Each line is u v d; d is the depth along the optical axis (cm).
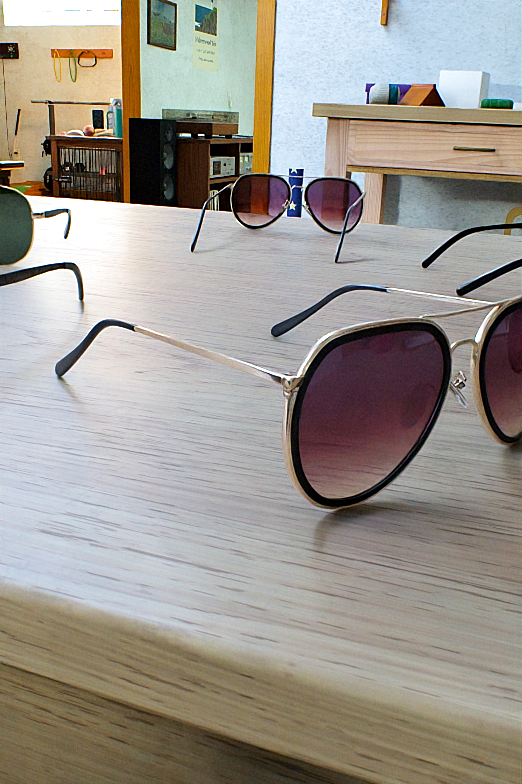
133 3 455.6
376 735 15.1
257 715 16.0
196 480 23.1
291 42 265.1
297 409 19.4
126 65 469.0
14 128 808.3
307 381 19.3
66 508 21.2
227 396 30.1
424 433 22.4
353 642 16.2
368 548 19.8
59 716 24.3
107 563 18.7
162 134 454.1
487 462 25.1
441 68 250.9
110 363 33.5
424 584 18.3
